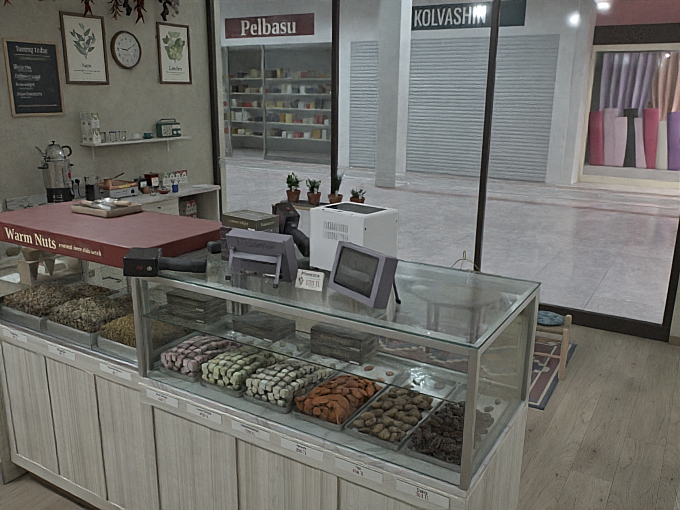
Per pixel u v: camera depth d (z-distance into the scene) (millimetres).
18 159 4686
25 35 4592
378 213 1898
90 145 5053
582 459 3096
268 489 1916
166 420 2108
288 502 1882
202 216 6060
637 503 2768
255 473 1931
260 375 1969
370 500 1708
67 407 2512
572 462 3070
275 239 1843
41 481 2865
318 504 1817
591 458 3106
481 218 5103
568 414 3528
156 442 2166
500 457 1798
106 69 5214
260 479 1925
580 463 3063
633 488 2873
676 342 4502
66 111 4972
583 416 3508
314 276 1832
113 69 5295
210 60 6231
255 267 1924
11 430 2791
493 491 1785
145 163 5745
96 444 2450
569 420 3464
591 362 4213
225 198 6777
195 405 1999
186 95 6060
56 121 4909
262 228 2039
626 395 3758
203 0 6069
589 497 2806
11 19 4486
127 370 2234
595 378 3977
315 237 1983
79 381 2424
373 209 1954
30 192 4808
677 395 3765
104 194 5044
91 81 5107
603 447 3203
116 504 2481
